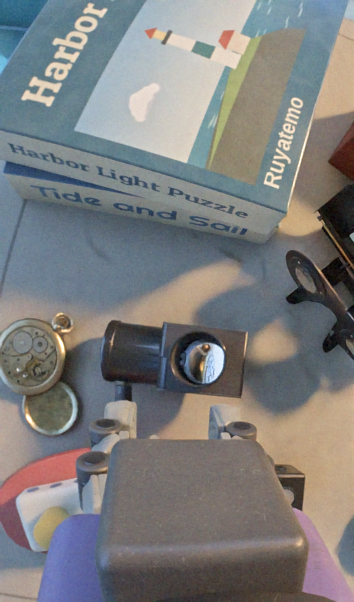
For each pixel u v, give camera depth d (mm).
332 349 331
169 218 268
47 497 186
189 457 73
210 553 51
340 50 359
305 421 322
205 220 269
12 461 221
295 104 236
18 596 209
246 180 220
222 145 214
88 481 110
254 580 54
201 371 260
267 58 229
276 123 230
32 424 228
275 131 229
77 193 227
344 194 290
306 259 268
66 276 247
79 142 178
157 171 198
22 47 160
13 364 218
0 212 225
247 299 307
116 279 264
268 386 310
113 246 263
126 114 190
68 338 246
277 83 231
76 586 56
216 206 233
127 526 50
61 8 169
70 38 173
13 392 226
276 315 317
